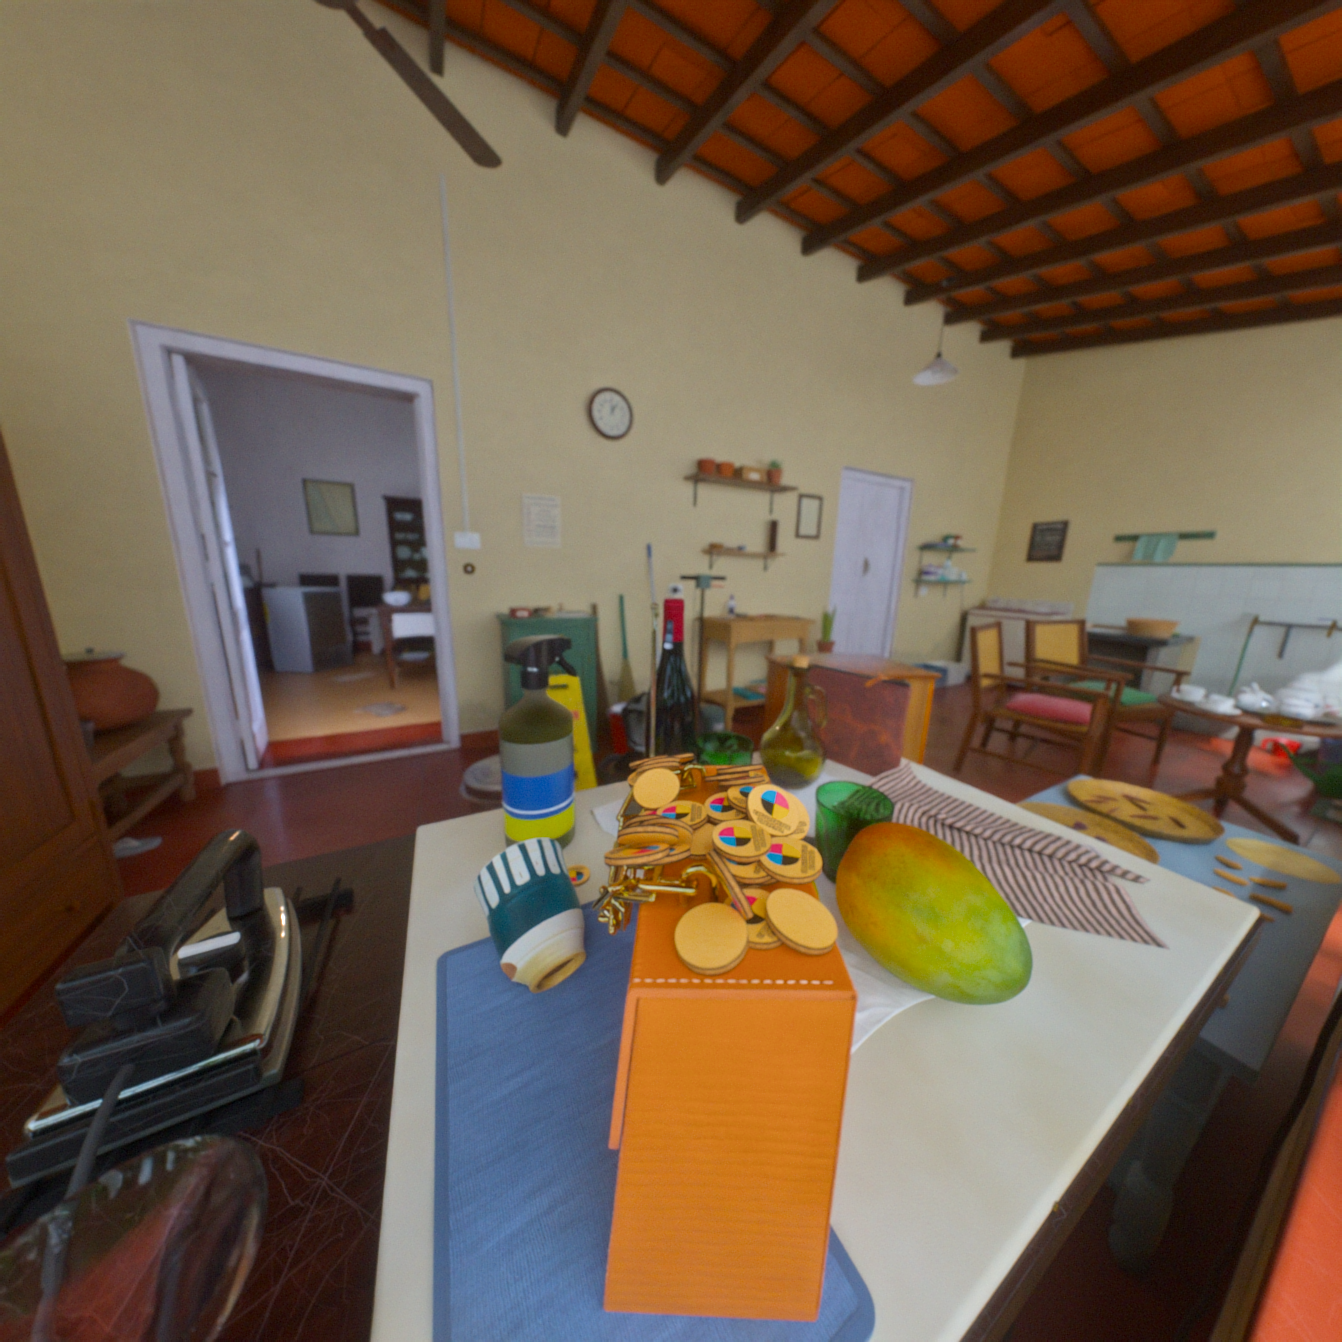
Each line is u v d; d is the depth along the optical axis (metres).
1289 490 3.327
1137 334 3.757
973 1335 0.208
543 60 2.091
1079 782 1.322
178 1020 0.252
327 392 5.154
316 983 0.372
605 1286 0.198
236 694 2.282
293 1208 0.243
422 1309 0.204
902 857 0.364
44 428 1.738
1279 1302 0.225
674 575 3.202
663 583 3.172
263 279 1.943
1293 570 3.336
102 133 1.671
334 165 1.980
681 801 0.284
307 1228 0.235
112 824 1.620
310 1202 0.245
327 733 2.921
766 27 1.746
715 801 0.286
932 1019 0.344
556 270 2.474
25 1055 0.313
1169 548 3.840
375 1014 0.348
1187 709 2.072
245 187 1.867
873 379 3.752
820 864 0.215
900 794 0.695
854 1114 0.282
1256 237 2.535
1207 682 3.755
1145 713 2.621
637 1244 0.194
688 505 3.147
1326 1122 0.302
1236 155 2.043
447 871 0.494
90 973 0.227
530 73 2.132
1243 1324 0.513
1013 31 1.525
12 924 1.035
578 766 2.157
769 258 3.079
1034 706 2.376
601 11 1.716
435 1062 0.301
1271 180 2.144
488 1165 0.250
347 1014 0.347
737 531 3.389
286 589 4.259
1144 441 3.985
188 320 1.862
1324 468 3.190
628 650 3.141
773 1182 0.186
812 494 3.675
